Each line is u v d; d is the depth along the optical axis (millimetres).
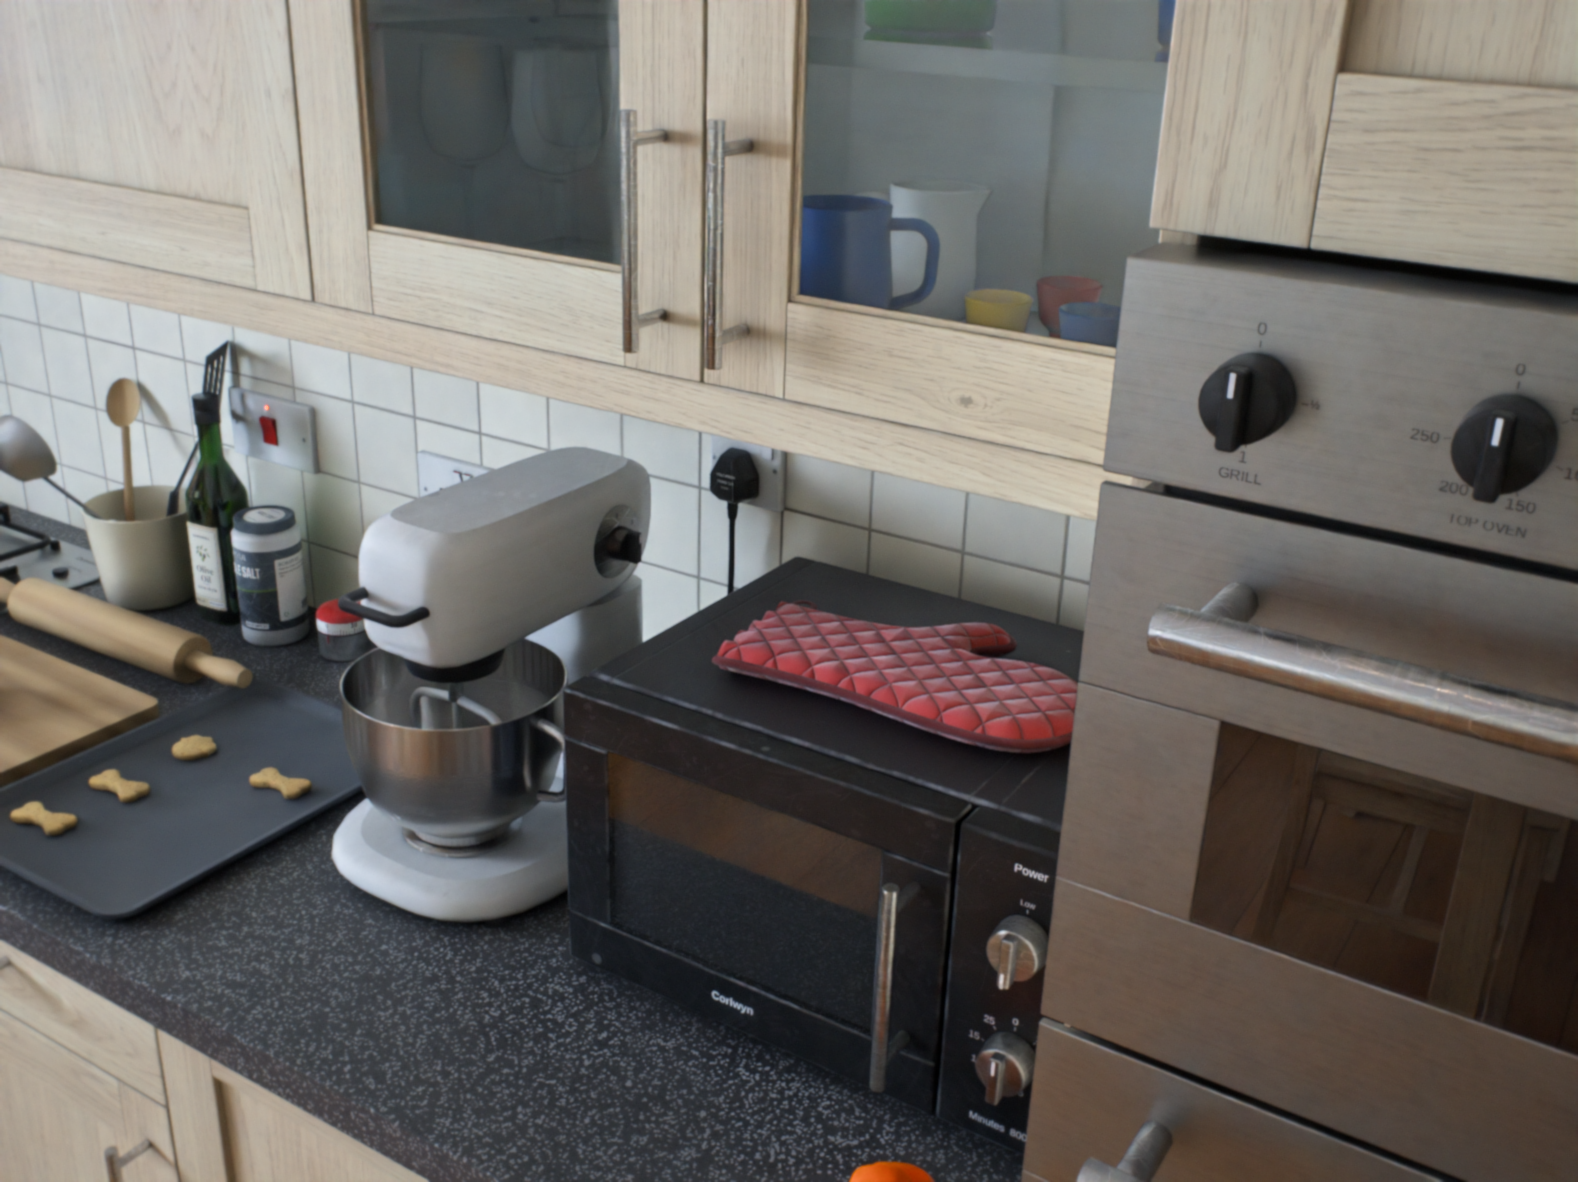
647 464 1632
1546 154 594
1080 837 772
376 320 1323
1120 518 707
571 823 1271
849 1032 1177
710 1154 1137
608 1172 1117
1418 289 621
